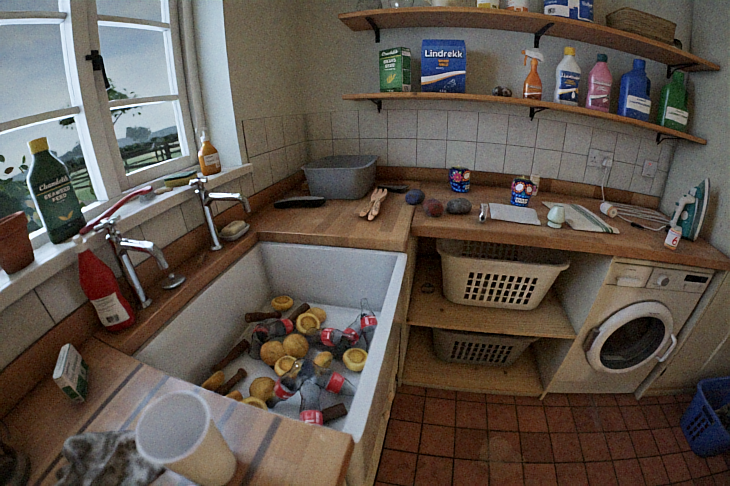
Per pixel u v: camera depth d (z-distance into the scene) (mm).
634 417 1004
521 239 836
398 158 1405
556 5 732
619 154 1071
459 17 879
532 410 1183
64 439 259
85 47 415
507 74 1067
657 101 875
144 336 511
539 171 1248
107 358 416
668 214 1029
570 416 1109
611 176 1138
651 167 1030
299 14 1116
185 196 712
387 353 563
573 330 1014
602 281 847
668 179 1013
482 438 1098
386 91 1119
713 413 658
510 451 1021
